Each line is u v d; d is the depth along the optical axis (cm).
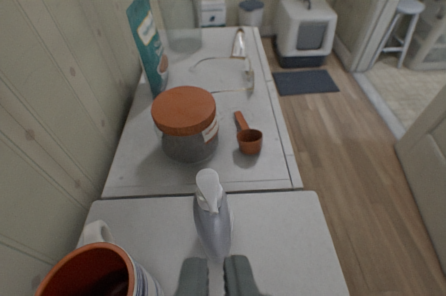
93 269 23.6
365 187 126.4
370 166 135.1
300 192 36.7
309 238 32.2
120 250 20.5
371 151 142.1
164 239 32.5
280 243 31.8
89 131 39.5
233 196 36.5
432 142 112.4
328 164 136.5
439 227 103.1
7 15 25.1
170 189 39.8
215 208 19.3
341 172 132.9
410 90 179.1
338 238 109.5
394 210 117.8
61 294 20.9
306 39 181.4
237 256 10.7
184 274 9.4
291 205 35.4
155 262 30.6
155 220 34.3
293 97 176.5
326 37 179.7
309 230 32.9
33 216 27.3
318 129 154.7
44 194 29.1
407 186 126.3
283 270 29.7
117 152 45.3
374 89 180.3
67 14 35.1
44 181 29.2
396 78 189.4
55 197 30.9
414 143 124.5
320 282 28.8
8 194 24.3
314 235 32.4
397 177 130.0
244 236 32.5
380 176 130.7
